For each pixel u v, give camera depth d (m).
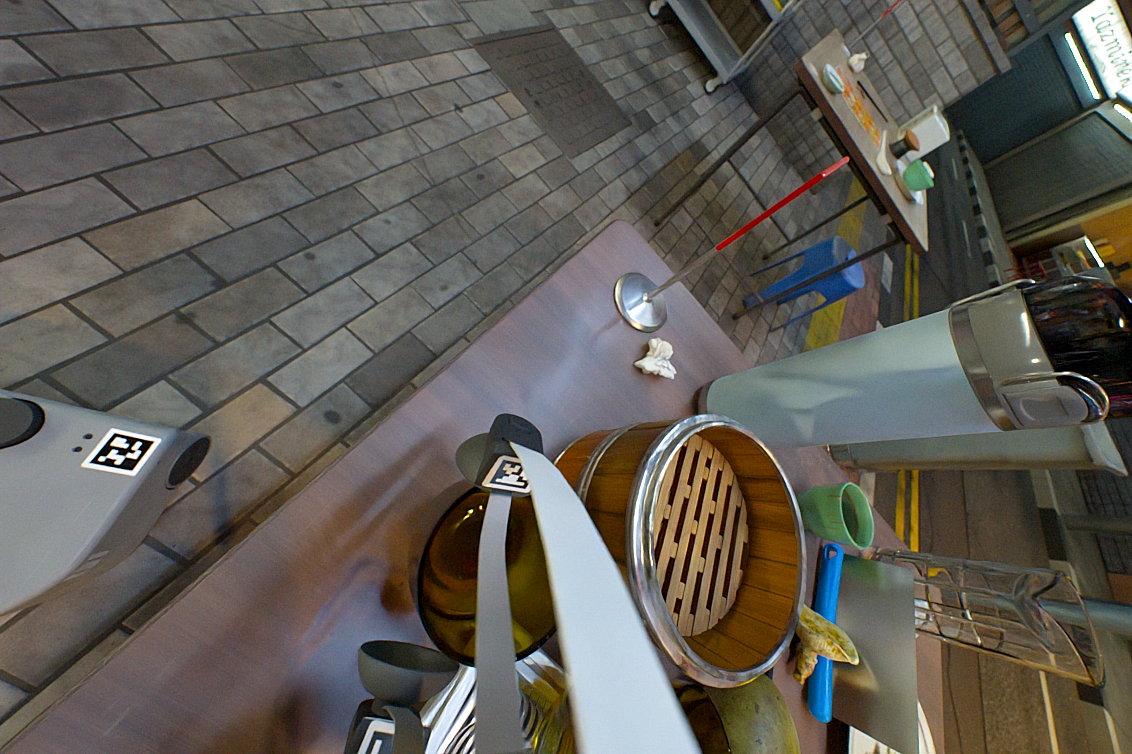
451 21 1.334
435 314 0.991
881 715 0.291
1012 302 0.181
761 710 0.227
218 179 0.816
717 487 0.231
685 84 2.220
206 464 0.679
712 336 0.408
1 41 0.696
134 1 0.828
